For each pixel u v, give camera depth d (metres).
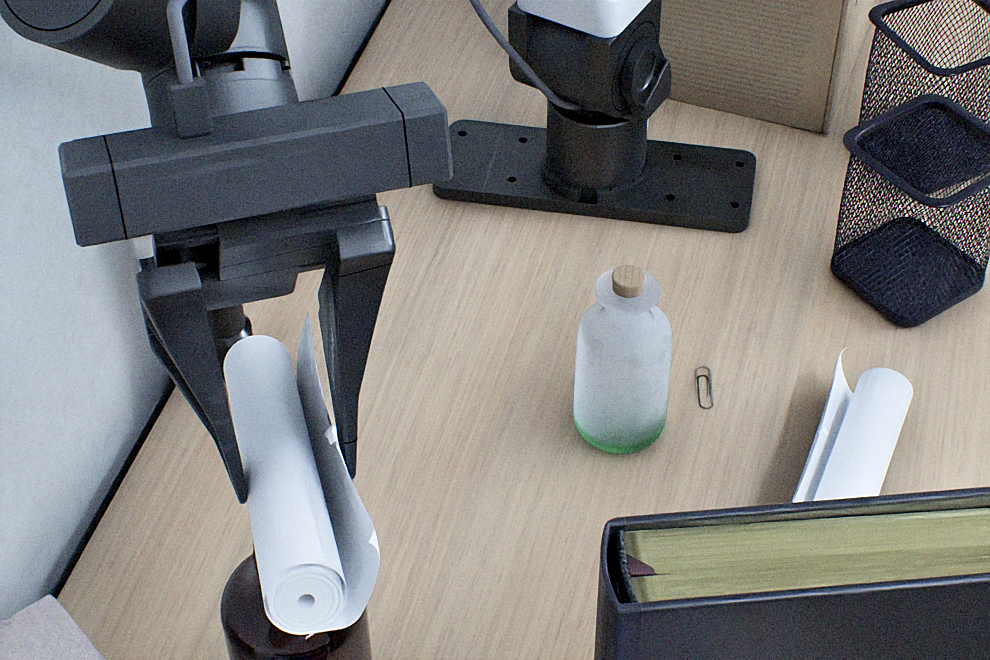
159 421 0.928
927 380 0.944
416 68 1.157
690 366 0.954
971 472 0.896
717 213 1.031
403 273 1.011
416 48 1.174
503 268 1.013
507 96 1.134
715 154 1.071
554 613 0.834
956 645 0.584
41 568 0.857
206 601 0.842
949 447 0.909
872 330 0.972
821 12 1.039
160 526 0.876
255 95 0.619
